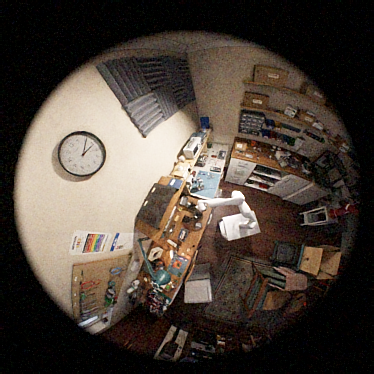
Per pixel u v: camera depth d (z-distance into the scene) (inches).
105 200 18.84
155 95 17.73
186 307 43.08
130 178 24.51
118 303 23.46
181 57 13.74
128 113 15.46
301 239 42.29
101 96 8.24
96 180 15.54
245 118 37.68
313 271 11.89
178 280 33.84
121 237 25.85
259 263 47.14
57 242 7.81
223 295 43.03
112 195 20.47
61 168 8.08
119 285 24.64
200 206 28.74
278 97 18.31
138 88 12.55
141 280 36.28
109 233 21.28
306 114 13.79
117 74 6.63
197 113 46.36
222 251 58.40
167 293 31.38
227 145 61.08
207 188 50.31
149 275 37.06
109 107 11.12
